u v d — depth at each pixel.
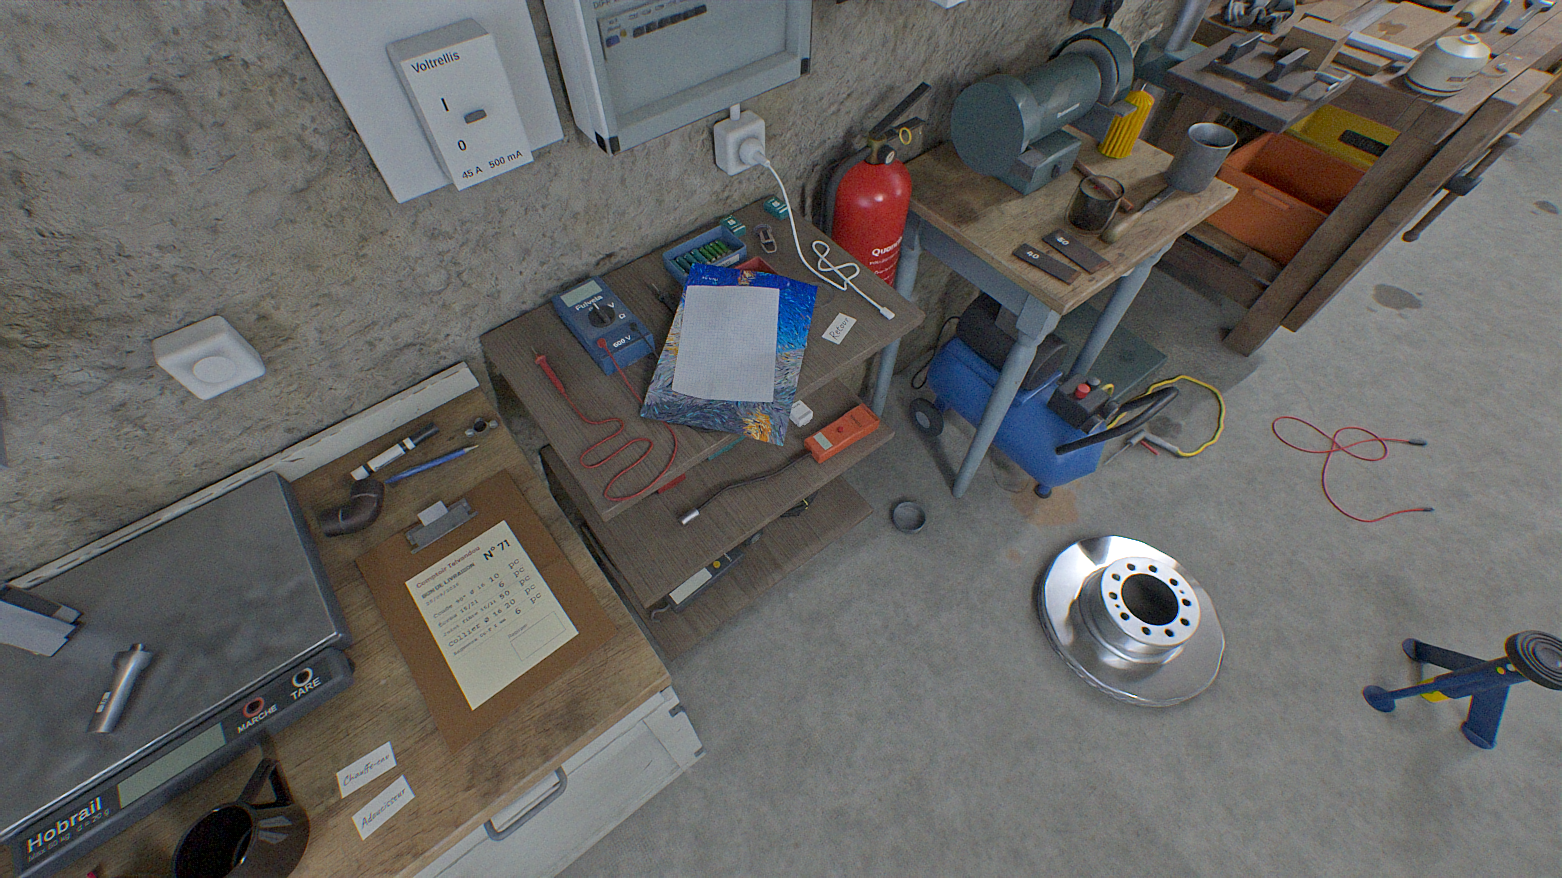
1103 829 1.450
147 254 0.718
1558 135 2.855
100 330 0.737
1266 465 1.966
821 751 1.544
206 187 0.711
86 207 0.663
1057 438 1.663
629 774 1.186
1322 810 1.470
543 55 0.829
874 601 1.747
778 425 0.940
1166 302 2.352
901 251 1.535
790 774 1.518
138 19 0.604
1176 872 1.407
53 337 0.716
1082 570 1.740
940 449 2.014
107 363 0.760
